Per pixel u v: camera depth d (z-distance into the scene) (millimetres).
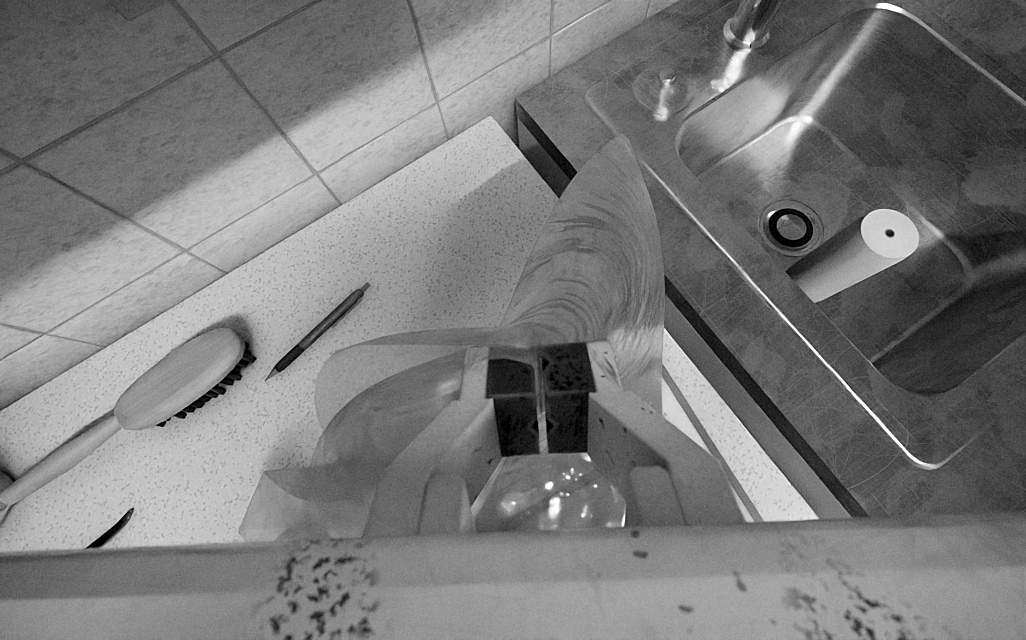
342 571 51
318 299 474
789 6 543
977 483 391
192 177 397
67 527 424
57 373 494
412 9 389
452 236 486
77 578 53
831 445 406
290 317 470
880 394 414
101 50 288
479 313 460
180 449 438
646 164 493
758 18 493
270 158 427
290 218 507
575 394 83
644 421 75
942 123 561
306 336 453
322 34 361
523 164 506
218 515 419
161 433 444
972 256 611
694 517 61
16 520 428
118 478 434
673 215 478
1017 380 410
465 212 493
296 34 349
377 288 474
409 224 493
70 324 450
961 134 550
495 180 502
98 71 296
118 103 318
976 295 575
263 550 55
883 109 607
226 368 424
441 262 478
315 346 460
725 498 62
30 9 255
